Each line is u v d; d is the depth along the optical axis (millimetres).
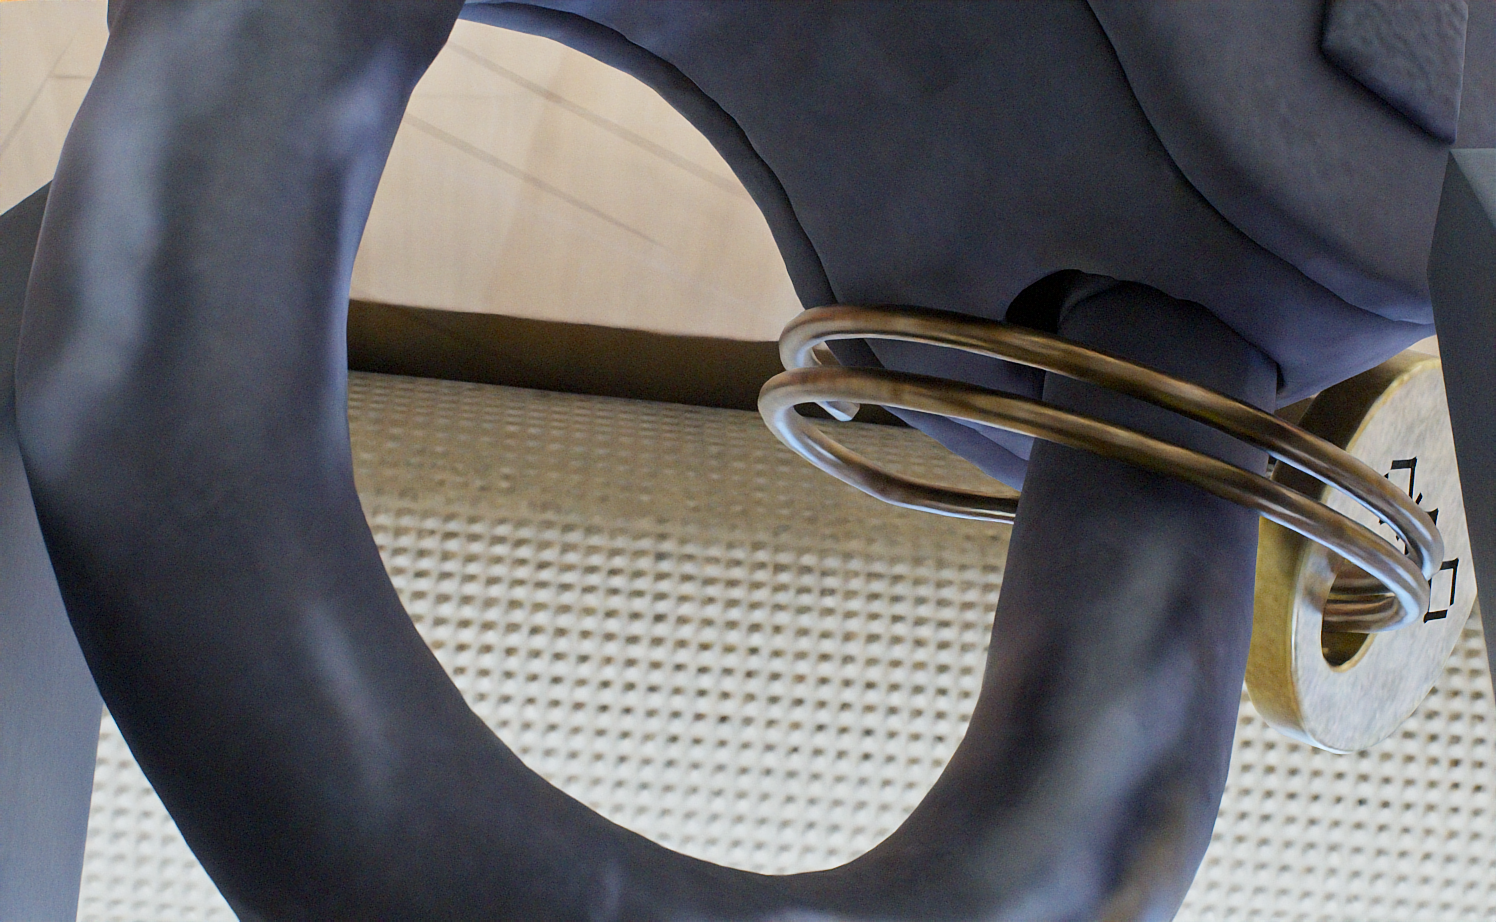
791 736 251
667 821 250
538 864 83
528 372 286
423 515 257
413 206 257
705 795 250
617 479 263
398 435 264
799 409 290
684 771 250
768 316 272
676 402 290
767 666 253
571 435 268
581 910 84
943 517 265
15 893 87
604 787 250
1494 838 256
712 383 286
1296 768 255
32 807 89
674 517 260
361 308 275
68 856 93
